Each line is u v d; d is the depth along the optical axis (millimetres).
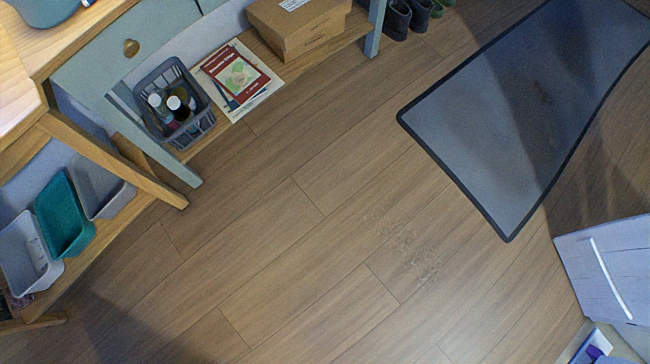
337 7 897
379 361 977
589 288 897
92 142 559
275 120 1187
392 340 994
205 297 1032
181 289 1038
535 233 1072
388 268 1054
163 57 928
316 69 1241
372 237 1080
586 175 1128
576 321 974
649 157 1151
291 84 1225
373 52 1221
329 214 1100
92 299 1017
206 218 1100
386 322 1010
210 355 981
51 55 351
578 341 951
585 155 1152
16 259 802
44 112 393
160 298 1028
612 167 1138
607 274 781
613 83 1259
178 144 888
